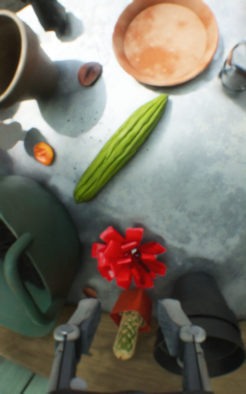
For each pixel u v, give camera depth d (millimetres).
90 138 254
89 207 286
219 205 231
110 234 267
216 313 174
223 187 223
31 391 205
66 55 227
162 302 101
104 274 274
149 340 273
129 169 251
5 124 228
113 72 219
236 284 255
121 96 226
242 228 230
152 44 191
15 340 281
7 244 348
